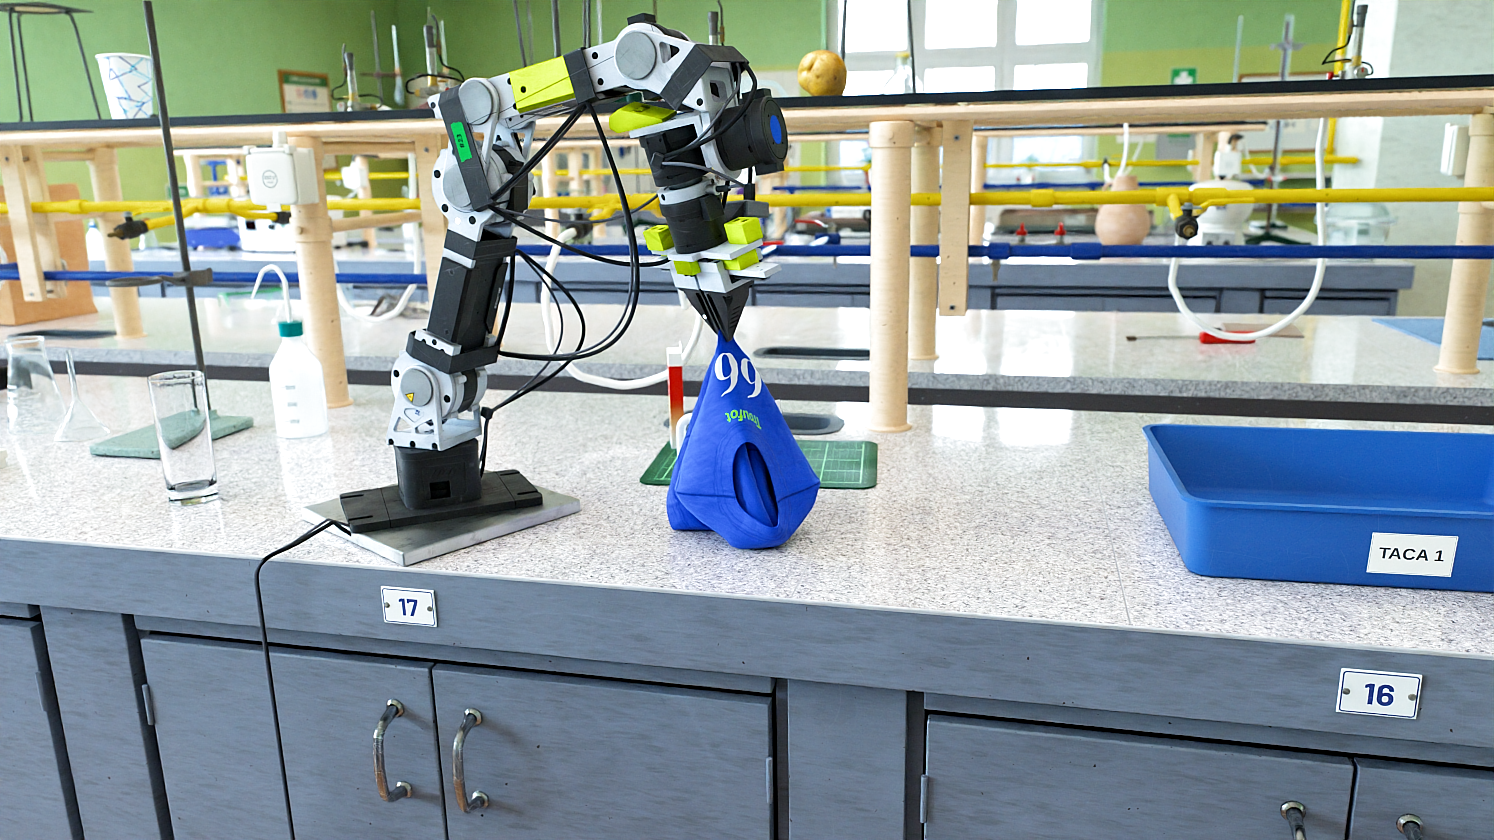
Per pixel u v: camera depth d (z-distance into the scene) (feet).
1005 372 6.515
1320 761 3.111
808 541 3.773
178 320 9.361
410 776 3.916
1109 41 28.538
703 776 3.615
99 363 8.055
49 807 4.406
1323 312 12.020
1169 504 3.702
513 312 9.428
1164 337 7.316
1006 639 3.154
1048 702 3.170
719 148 3.250
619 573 3.520
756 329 8.268
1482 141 5.947
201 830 4.232
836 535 3.826
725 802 3.619
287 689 3.955
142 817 4.293
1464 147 6.117
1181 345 7.264
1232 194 5.496
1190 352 7.016
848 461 4.695
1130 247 5.681
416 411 3.890
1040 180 30.477
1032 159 30.007
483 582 3.541
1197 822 3.236
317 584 3.705
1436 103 4.367
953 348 7.324
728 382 3.615
